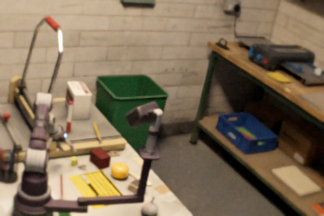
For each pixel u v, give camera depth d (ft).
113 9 10.654
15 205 4.720
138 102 10.615
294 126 11.812
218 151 12.938
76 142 6.489
